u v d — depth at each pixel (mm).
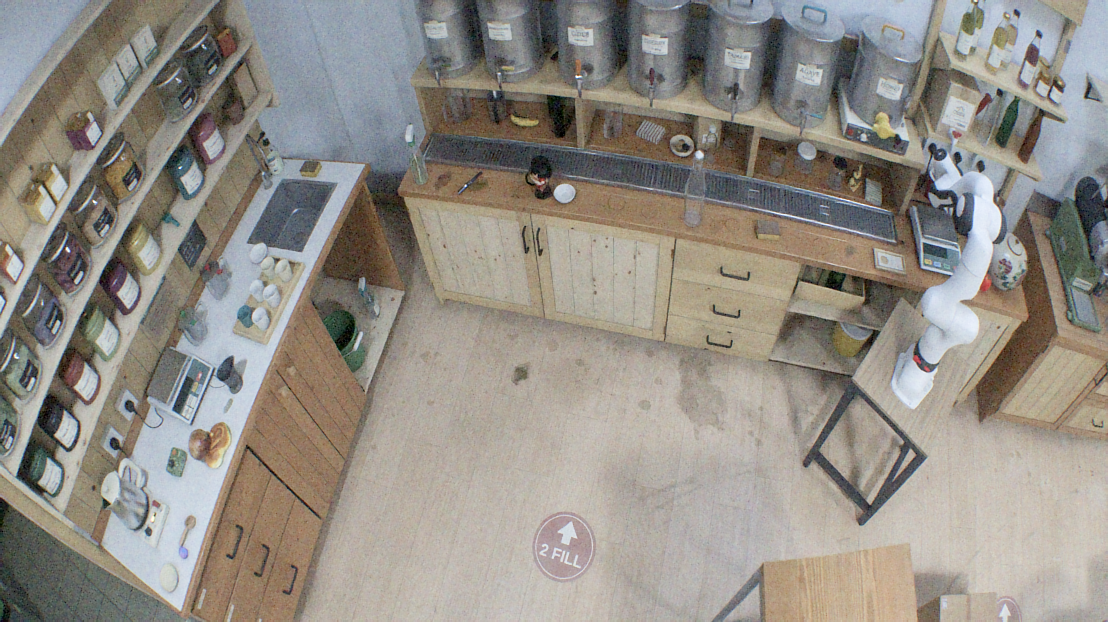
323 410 2468
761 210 2282
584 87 2282
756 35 1895
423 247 2837
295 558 2316
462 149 2618
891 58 1723
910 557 1388
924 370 1842
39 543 2595
